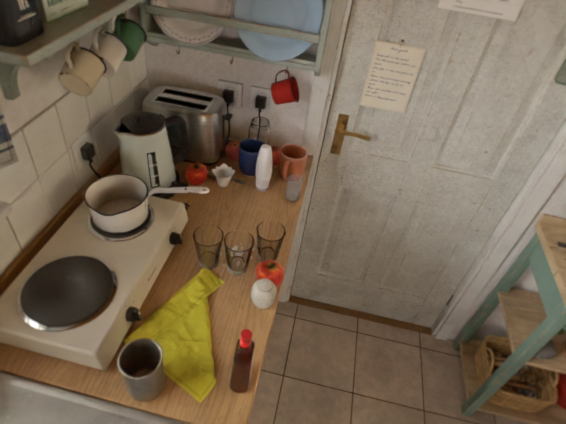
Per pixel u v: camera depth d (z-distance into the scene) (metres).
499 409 1.672
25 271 0.889
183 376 0.825
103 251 0.952
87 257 0.920
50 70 0.935
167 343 0.873
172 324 0.906
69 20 0.786
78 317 0.808
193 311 0.935
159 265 0.991
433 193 1.513
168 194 1.200
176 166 1.334
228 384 0.824
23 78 0.859
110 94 1.195
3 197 0.866
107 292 0.858
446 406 1.738
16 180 0.893
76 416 0.750
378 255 1.773
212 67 1.338
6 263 0.917
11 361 0.812
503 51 1.161
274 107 1.385
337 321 2.000
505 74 1.200
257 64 1.300
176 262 1.041
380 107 1.336
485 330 1.892
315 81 1.284
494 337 1.791
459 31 1.155
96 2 0.878
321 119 1.363
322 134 1.412
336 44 1.198
